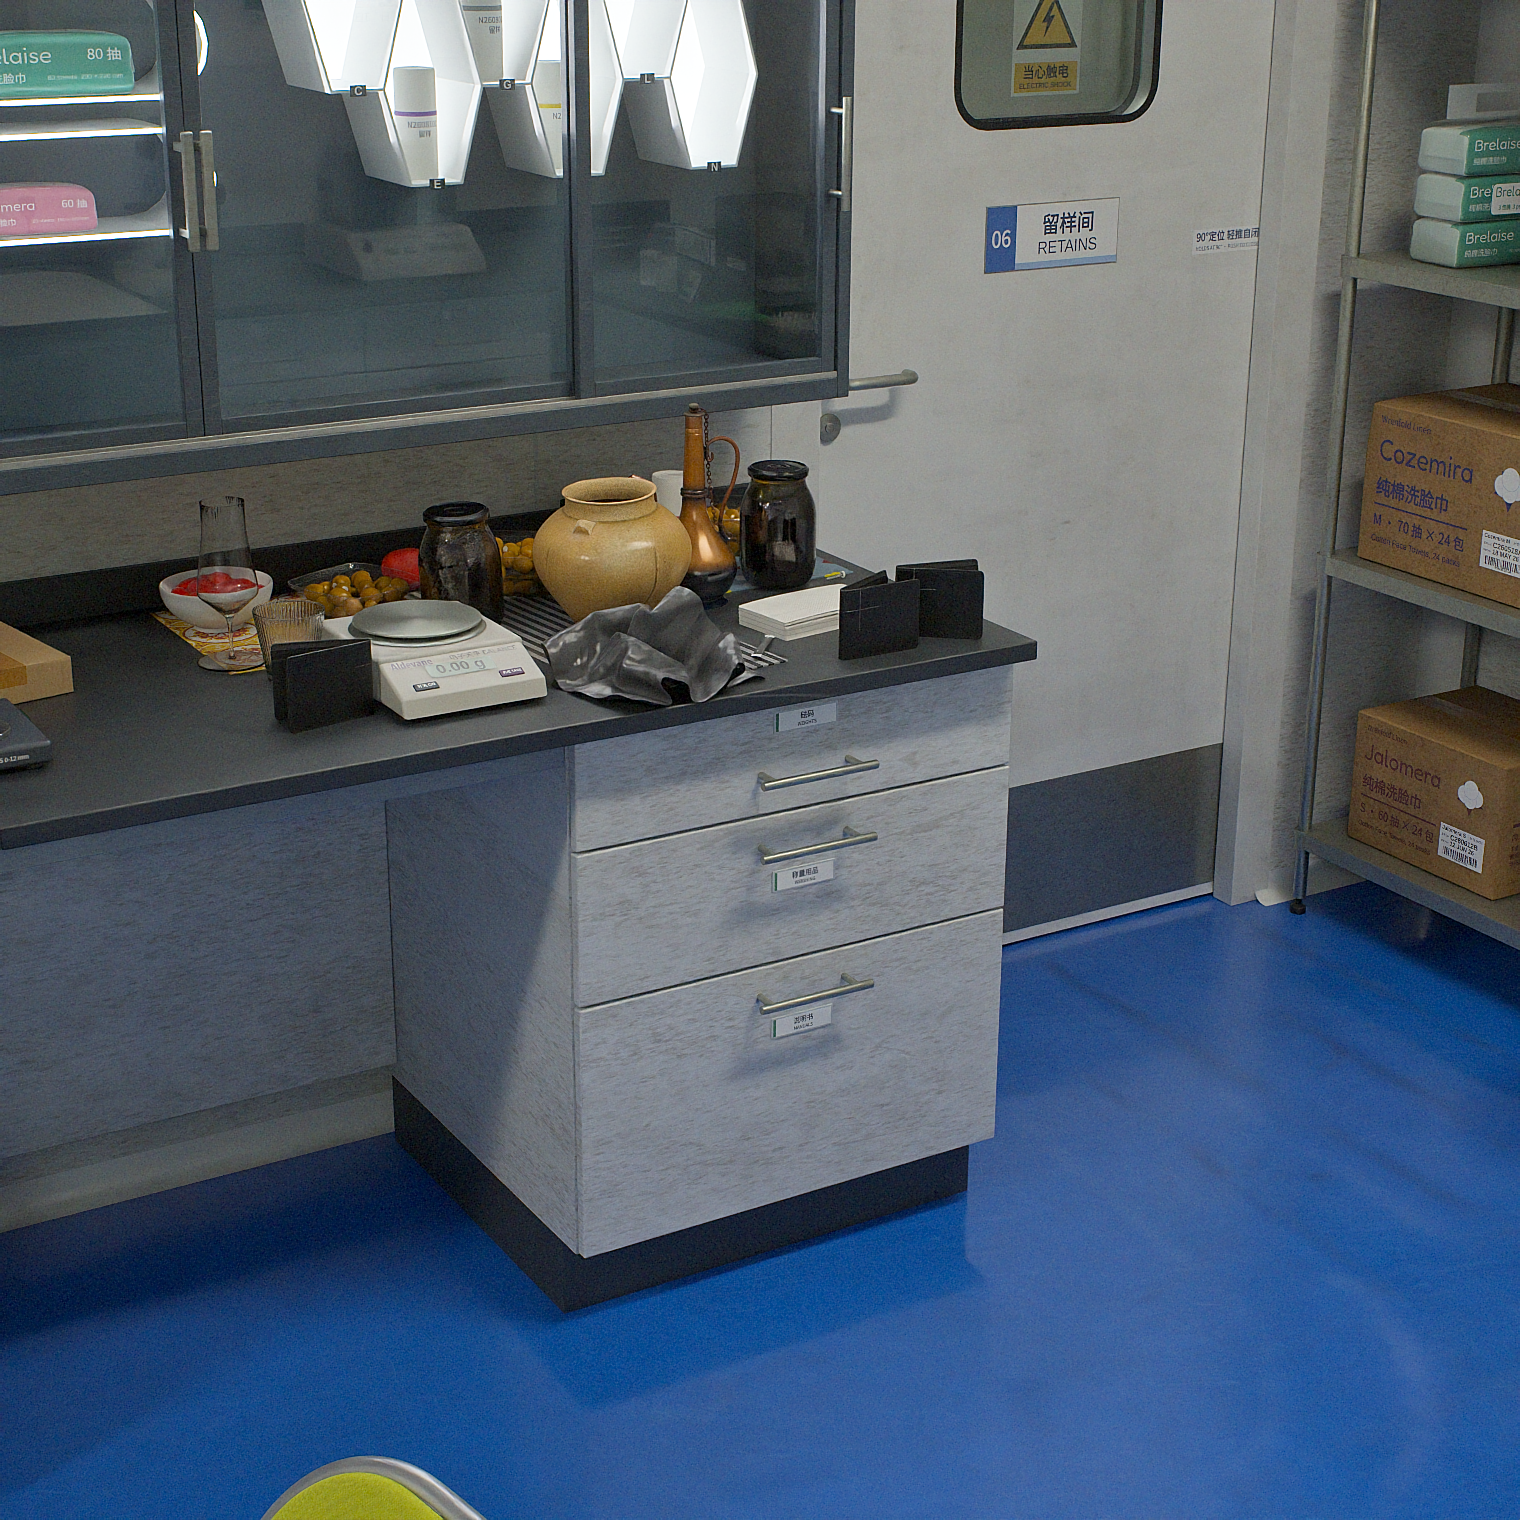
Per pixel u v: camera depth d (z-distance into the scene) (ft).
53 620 10.924
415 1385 10.445
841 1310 11.006
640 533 10.583
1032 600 14.009
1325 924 15.014
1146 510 14.249
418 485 11.696
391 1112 12.593
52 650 10.056
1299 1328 10.898
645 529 10.604
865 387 12.767
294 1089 12.284
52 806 8.844
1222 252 13.992
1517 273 13.344
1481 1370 10.606
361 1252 11.430
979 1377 10.530
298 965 11.754
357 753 9.384
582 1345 10.733
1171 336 13.977
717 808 10.358
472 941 11.130
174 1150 12.039
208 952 11.495
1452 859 14.196
